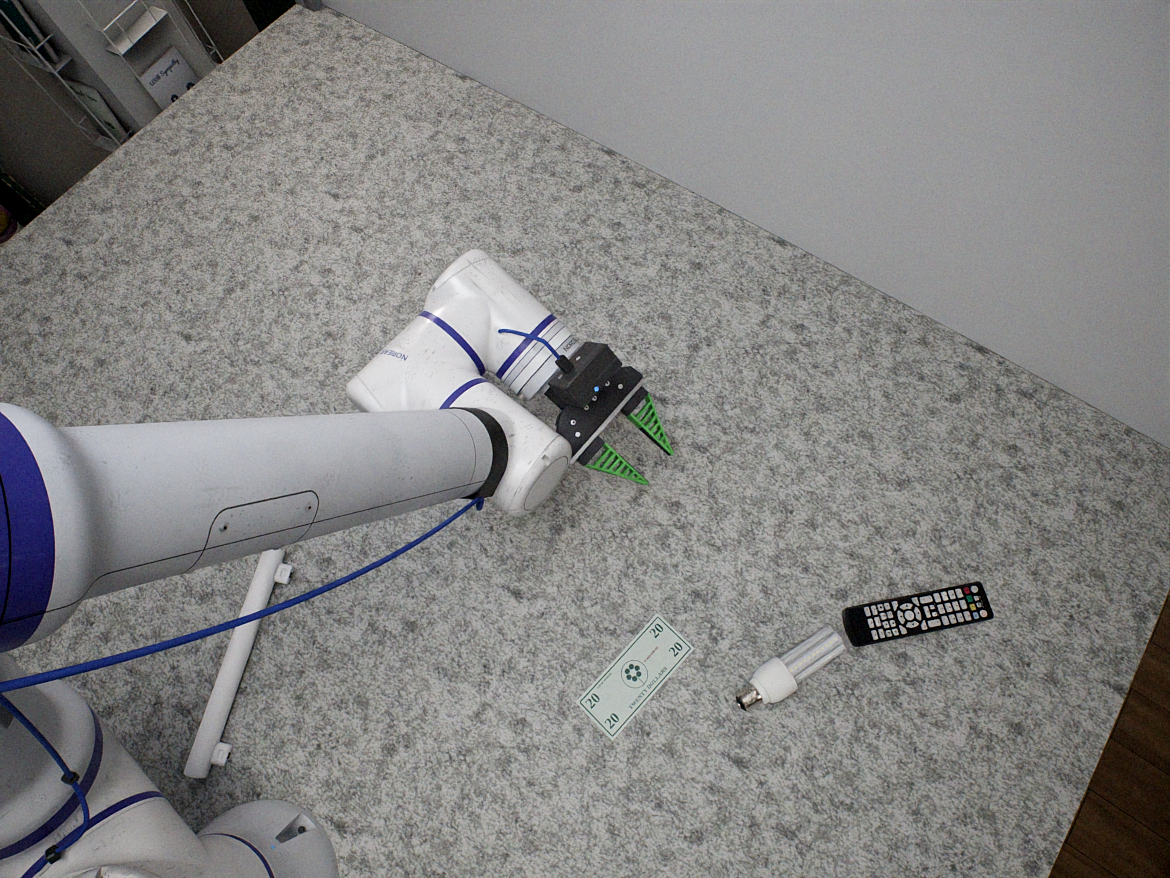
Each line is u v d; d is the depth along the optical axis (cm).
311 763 84.0
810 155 93.8
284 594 92.4
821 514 93.4
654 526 93.8
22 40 133.7
